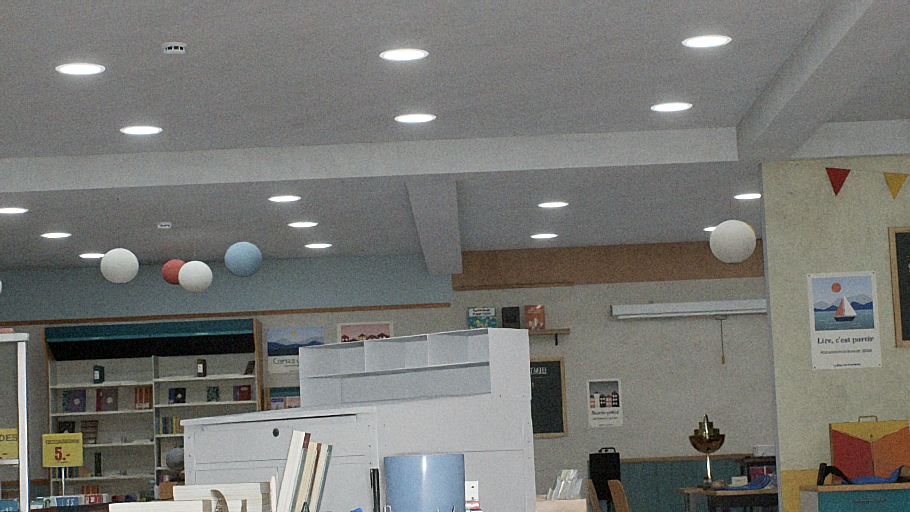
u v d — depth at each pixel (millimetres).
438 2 7815
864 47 8089
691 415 16618
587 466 16573
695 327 16705
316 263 16812
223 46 8447
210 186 11164
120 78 9024
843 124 11044
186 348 16604
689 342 16690
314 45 8502
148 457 16621
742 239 12958
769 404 16620
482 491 5767
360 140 10980
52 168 11076
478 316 16716
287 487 4394
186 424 5951
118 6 7660
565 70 9270
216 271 16815
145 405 16605
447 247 14735
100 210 13349
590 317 16727
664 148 11042
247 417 5773
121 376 16704
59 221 13817
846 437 10721
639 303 16735
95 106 9667
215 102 9694
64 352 16584
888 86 10024
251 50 8549
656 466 16560
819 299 11007
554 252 16795
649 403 16635
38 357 16750
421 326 16737
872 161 11098
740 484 12602
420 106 10031
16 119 9921
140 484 16595
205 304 16784
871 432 10722
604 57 9011
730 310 16636
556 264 16783
